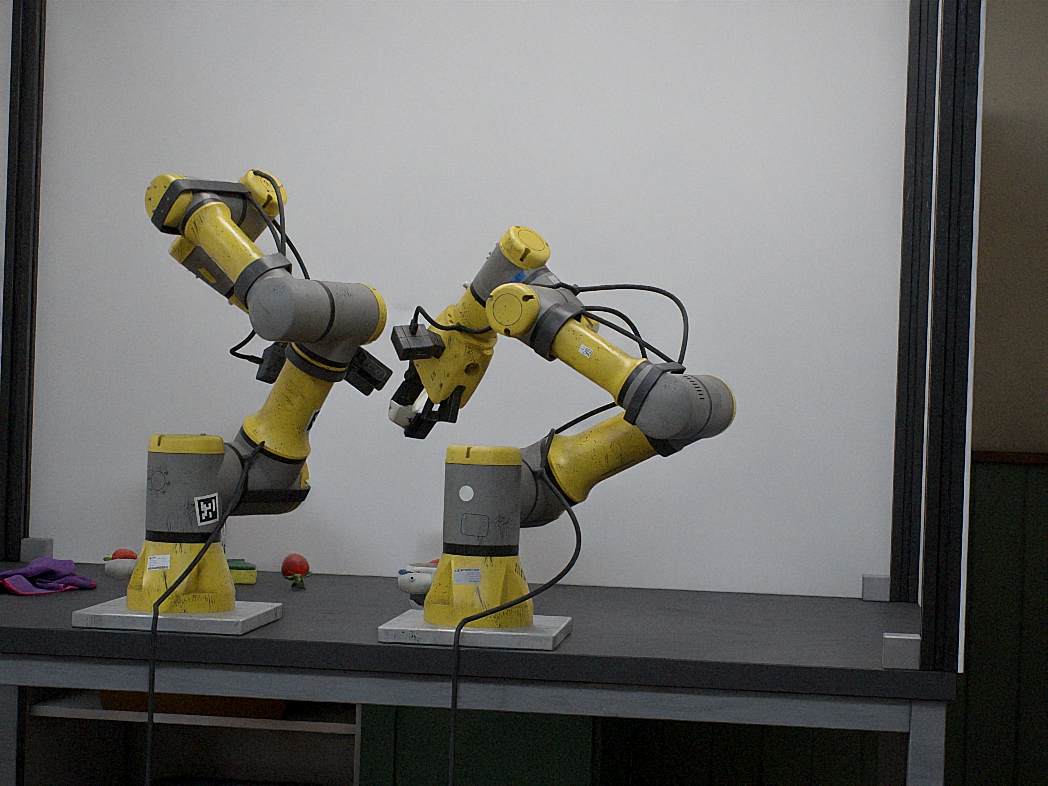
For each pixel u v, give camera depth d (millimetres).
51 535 3346
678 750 3894
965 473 2362
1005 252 3814
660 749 3899
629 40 3234
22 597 2811
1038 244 3805
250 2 3307
